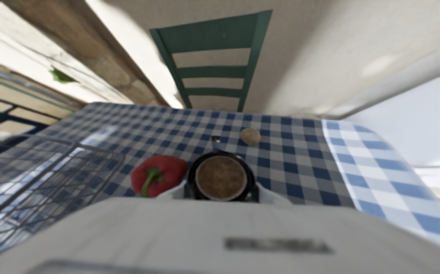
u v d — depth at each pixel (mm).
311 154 183
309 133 211
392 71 439
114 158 227
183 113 298
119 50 633
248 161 188
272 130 227
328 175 159
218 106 963
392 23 326
